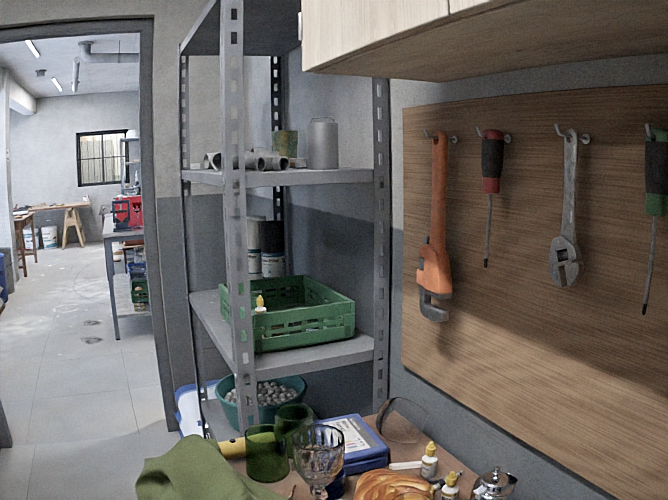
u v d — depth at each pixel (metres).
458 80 0.873
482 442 0.889
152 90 2.182
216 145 2.291
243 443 0.935
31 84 6.503
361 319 1.329
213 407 1.721
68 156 8.308
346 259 1.382
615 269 0.590
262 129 1.988
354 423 1.009
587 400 0.639
